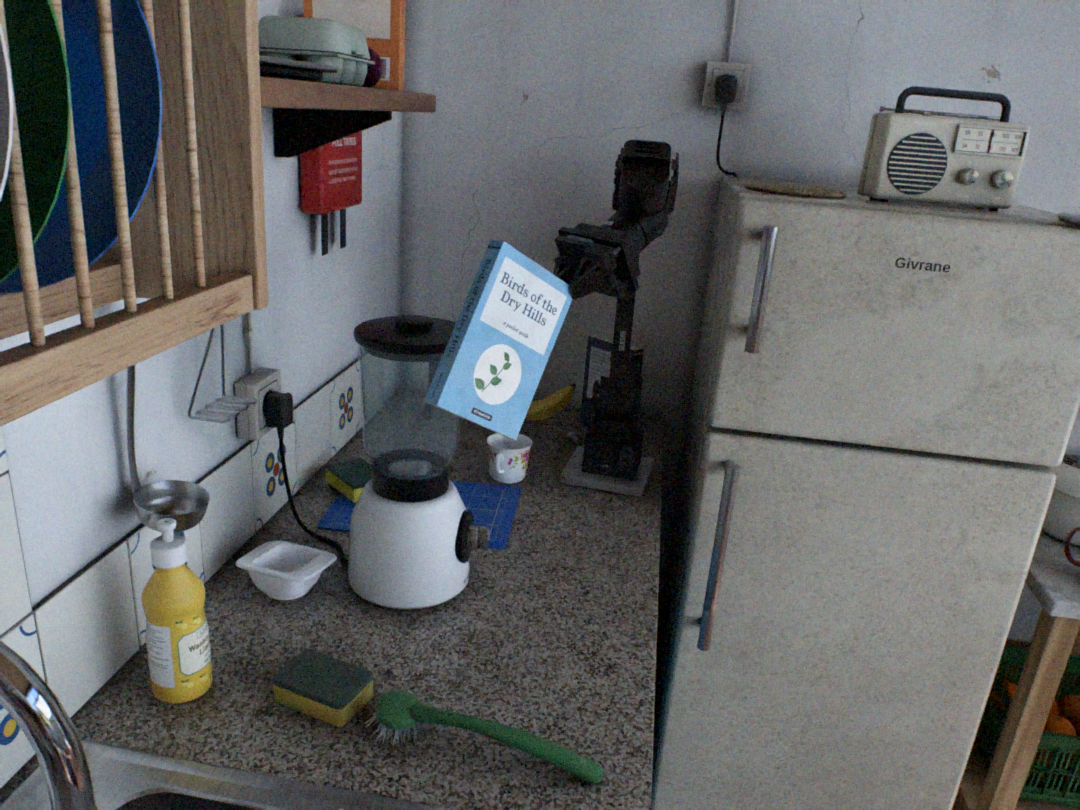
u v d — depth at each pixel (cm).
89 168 54.0
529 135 172.2
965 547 133.2
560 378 188.6
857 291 122.8
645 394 186.7
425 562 107.2
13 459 75.6
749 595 142.0
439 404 87.0
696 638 146.4
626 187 95.5
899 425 128.4
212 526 112.6
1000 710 175.4
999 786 148.2
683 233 173.9
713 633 145.5
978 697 141.6
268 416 118.8
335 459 154.3
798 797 154.3
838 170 165.2
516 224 178.7
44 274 54.3
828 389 128.3
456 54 169.2
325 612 108.4
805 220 120.7
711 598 136.5
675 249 175.3
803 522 136.1
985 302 120.4
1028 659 142.8
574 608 113.3
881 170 128.9
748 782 154.9
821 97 161.3
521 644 104.8
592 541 131.4
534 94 169.4
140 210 65.6
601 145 170.7
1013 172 128.6
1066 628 136.3
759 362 128.6
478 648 103.4
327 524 130.1
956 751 145.8
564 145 171.8
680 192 171.3
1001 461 130.6
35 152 44.7
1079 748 157.1
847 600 139.5
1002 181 127.5
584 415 178.9
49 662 82.2
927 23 154.2
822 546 137.0
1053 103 155.2
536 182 175.2
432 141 175.7
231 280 63.1
